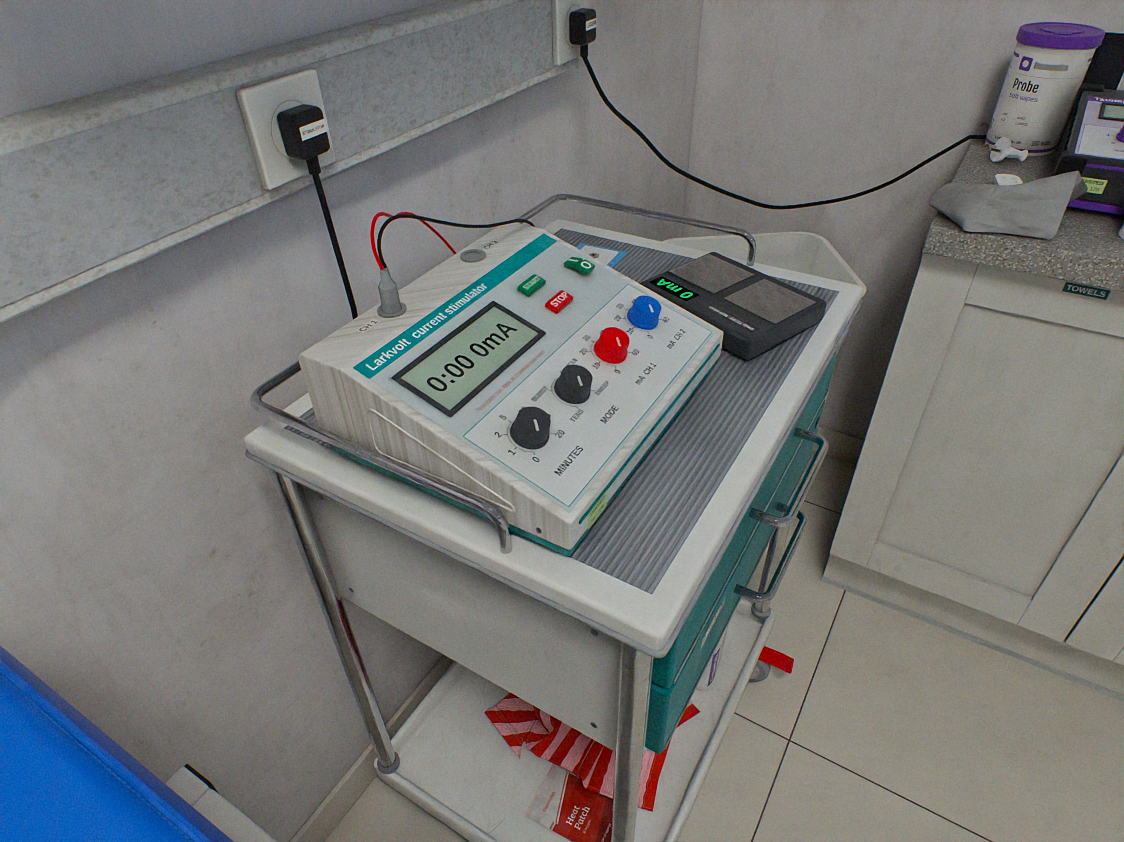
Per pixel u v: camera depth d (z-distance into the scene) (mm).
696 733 1151
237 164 622
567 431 577
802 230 1576
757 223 1622
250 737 945
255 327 748
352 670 915
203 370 711
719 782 1224
